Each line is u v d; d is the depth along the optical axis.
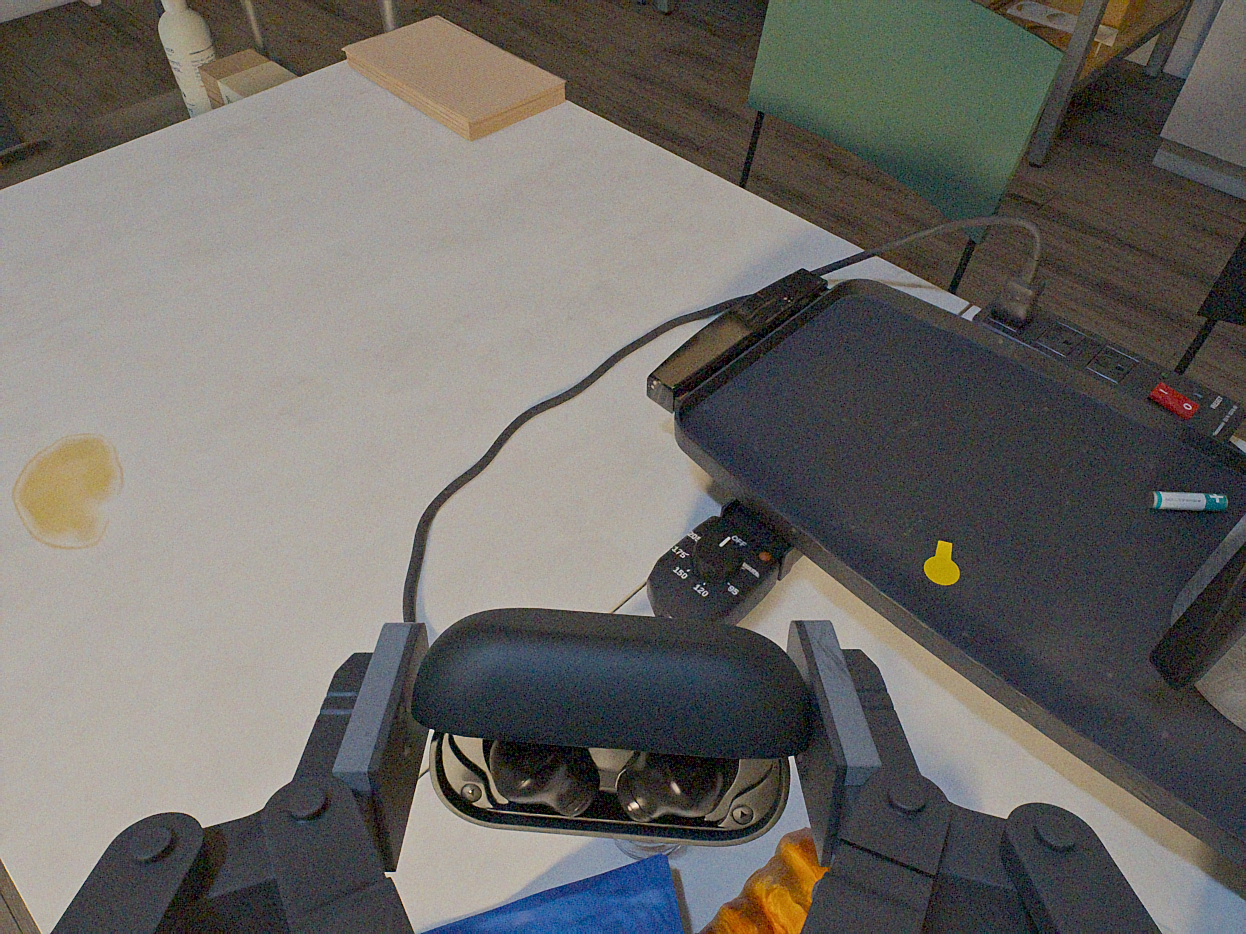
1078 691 0.468
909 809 0.122
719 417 0.597
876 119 1.168
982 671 0.465
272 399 0.680
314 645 0.543
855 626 0.553
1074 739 0.444
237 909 0.119
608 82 2.585
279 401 0.678
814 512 0.545
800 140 2.380
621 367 0.705
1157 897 0.452
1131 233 2.111
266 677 0.528
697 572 0.521
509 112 0.937
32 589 0.567
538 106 0.960
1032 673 0.475
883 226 2.124
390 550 0.589
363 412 0.671
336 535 0.597
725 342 0.630
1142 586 0.511
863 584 0.500
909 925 0.103
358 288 0.768
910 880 0.114
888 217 2.148
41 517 0.604
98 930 0.107
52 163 1.309
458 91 0.948
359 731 0.136
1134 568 0.519
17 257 0.794
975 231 1.079
